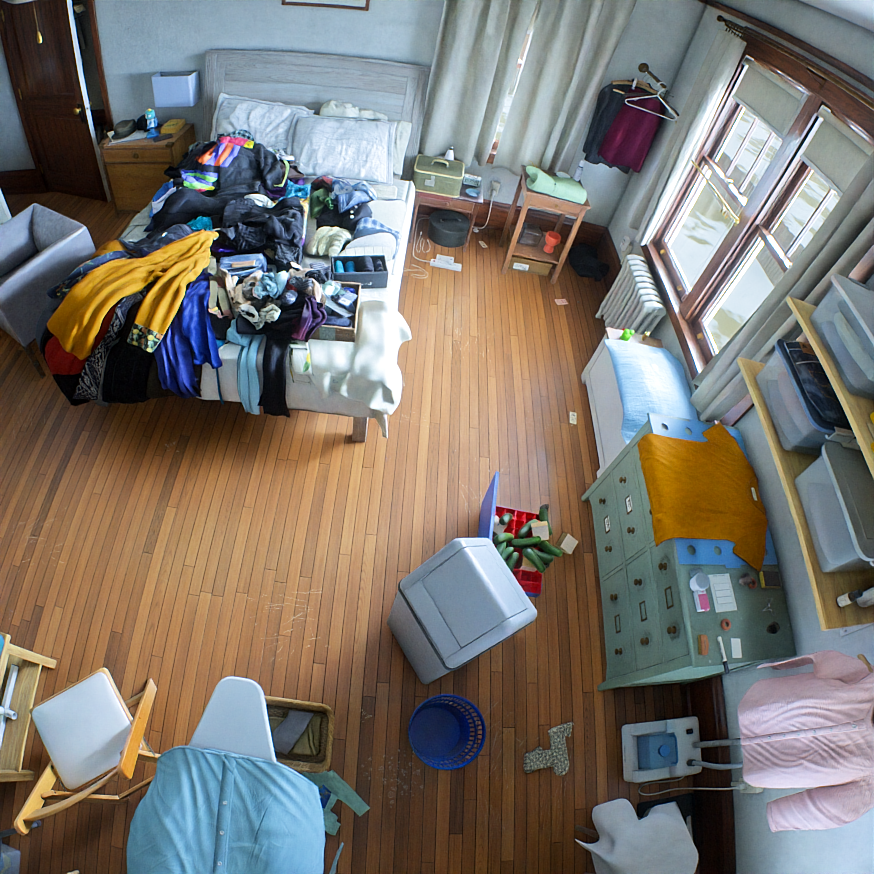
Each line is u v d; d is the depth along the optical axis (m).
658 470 1.887
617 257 3.792
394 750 1.823
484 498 2.459
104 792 1.424
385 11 2.621
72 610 1.823
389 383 2.195
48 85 2.632
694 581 1.607
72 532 2.026
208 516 2.252
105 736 1.260
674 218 2.992
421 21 2.685
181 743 1.642
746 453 2.059
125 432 2.400
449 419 2.860
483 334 3.316
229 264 2.202
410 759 1.811
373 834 1.595
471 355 3.182
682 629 1.599
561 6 2.425
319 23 2.671
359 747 1.804
